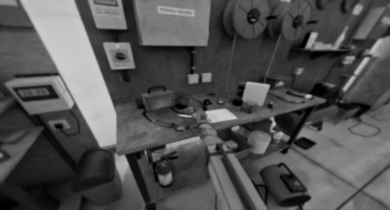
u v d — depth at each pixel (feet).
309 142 6.149
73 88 3.848
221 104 3.533
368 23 5.665
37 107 2.398
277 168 3.759
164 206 3.664
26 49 2.229
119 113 3.014
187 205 3.700
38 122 2.750
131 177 4.402
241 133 5.734
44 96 2.353
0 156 1.942
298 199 3.565
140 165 4.248
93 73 3.851
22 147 2.260
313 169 4.864
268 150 4.980
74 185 2.789
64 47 3.325
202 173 4.049
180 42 2.807
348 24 5.457
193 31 2.794
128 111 3.106
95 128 4.732
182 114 2.941
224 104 3.579
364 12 5.459
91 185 2.966
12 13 1.951
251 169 4.796
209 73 3.960
